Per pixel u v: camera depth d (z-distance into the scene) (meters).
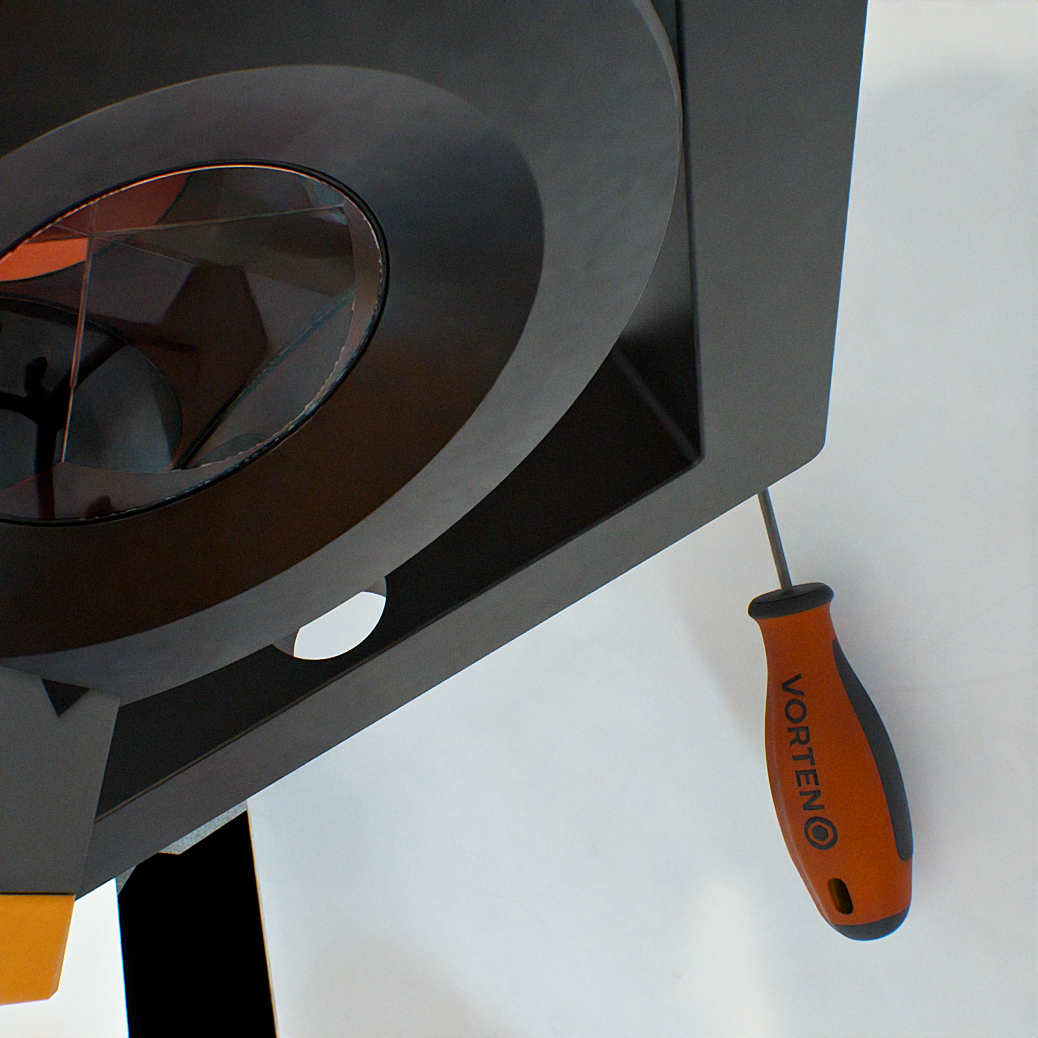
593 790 0.386
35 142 0.061
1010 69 0.302
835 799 0.323
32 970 0.071
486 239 0.084
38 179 0.065
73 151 0.064
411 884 0.423
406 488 0.098
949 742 0.335
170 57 0.061
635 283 0.093
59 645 0.092
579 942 0.397
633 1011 0.392
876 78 0.316
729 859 0.369
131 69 0.061
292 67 0.065
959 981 0.344
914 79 0.312
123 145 0.066
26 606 0.089
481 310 0.089
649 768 0.376
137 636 0.095
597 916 0.392
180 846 0.414
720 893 0.372
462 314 0.089
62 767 0.071
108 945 0.495
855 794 0.323
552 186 0.081
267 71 0.065
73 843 0.073
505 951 0.410
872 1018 0.357
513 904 0.406
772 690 0.332
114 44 0.060
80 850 0.074
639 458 0.128
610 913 0.390
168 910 0.411
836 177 0.103
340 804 0.431
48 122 0.061
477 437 0.098
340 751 0.427
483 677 0.397
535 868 0.400
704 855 0.372
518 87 0.074
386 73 0.068
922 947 0.347
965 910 0.340
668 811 0.375
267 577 0.098
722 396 0.120
